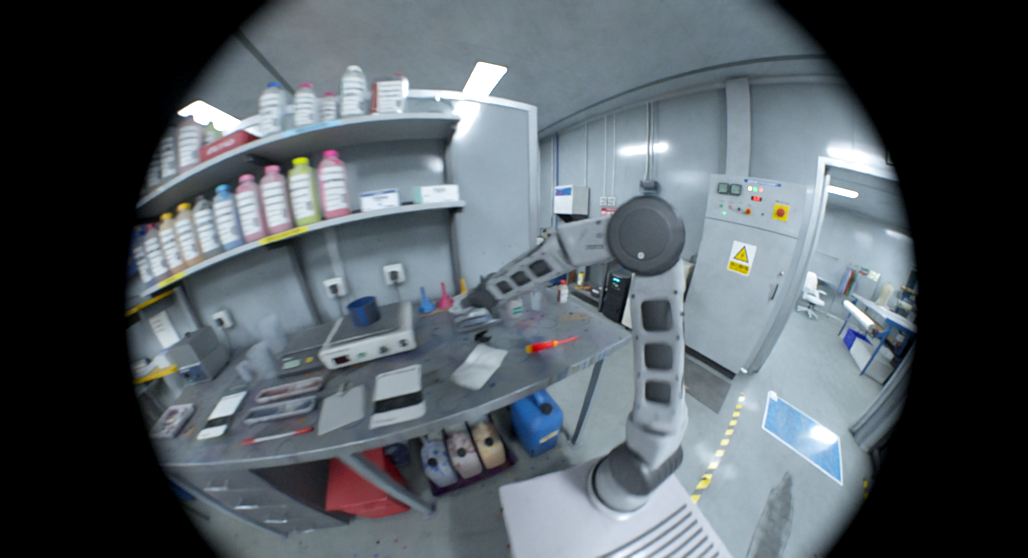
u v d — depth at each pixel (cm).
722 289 132.8
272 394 34.3
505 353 59.8
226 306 41.4
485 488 84.5
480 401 44.7
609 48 87.5
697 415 110.8
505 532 63.6
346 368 50.7
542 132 299.9
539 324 76.5
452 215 83.2
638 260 24.3
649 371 26.8
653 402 27.5
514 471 94.1
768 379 119.0
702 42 49.1
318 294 68.5
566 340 64.4
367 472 40.6
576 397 143.0
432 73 119.2
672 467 27.5
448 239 91.3
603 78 130.9
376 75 99.0
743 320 118.5
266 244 37.4
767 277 95.5
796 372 112.3
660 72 99.6
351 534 47.3
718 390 125.5
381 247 77.3
